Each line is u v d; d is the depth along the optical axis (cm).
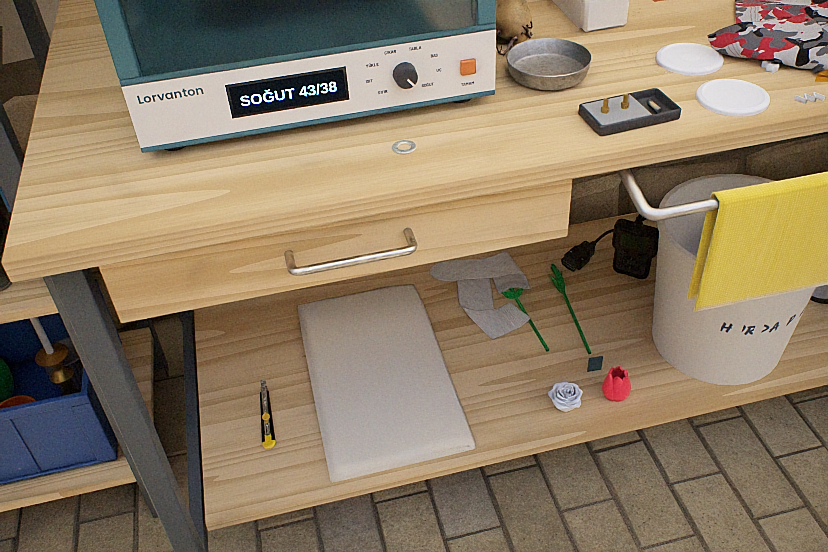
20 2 117.0
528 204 83.9
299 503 119.7
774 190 79.6
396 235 82.3
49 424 126.5
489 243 85.9
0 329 145.3
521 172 77.3
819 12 97.0
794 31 89.4
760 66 89.7
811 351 137.0
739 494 139.0
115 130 85.9
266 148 81.7
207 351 143.7
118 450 137.0
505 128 82.5
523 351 140.1
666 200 128.9
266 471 123.9
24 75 138.1
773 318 120.9
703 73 88.8
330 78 79.5
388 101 82.7
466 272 155.6
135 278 77.9
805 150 190.6
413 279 155.6
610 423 127.6
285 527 138.2
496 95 87.6
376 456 123.9
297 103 80.4
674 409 129.1
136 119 77.5
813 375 133.0
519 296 150.5
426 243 83.9
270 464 124.8
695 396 130.9
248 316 150.0
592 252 156.2
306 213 74.3
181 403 160.1
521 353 139.8
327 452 125.2
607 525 135.6
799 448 145.5
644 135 80.2
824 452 144.4
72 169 80.5
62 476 133.6
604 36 97.1
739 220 80.6
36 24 119.4
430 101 83.9
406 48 79.5
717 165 187.9
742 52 89.2
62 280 76.7
